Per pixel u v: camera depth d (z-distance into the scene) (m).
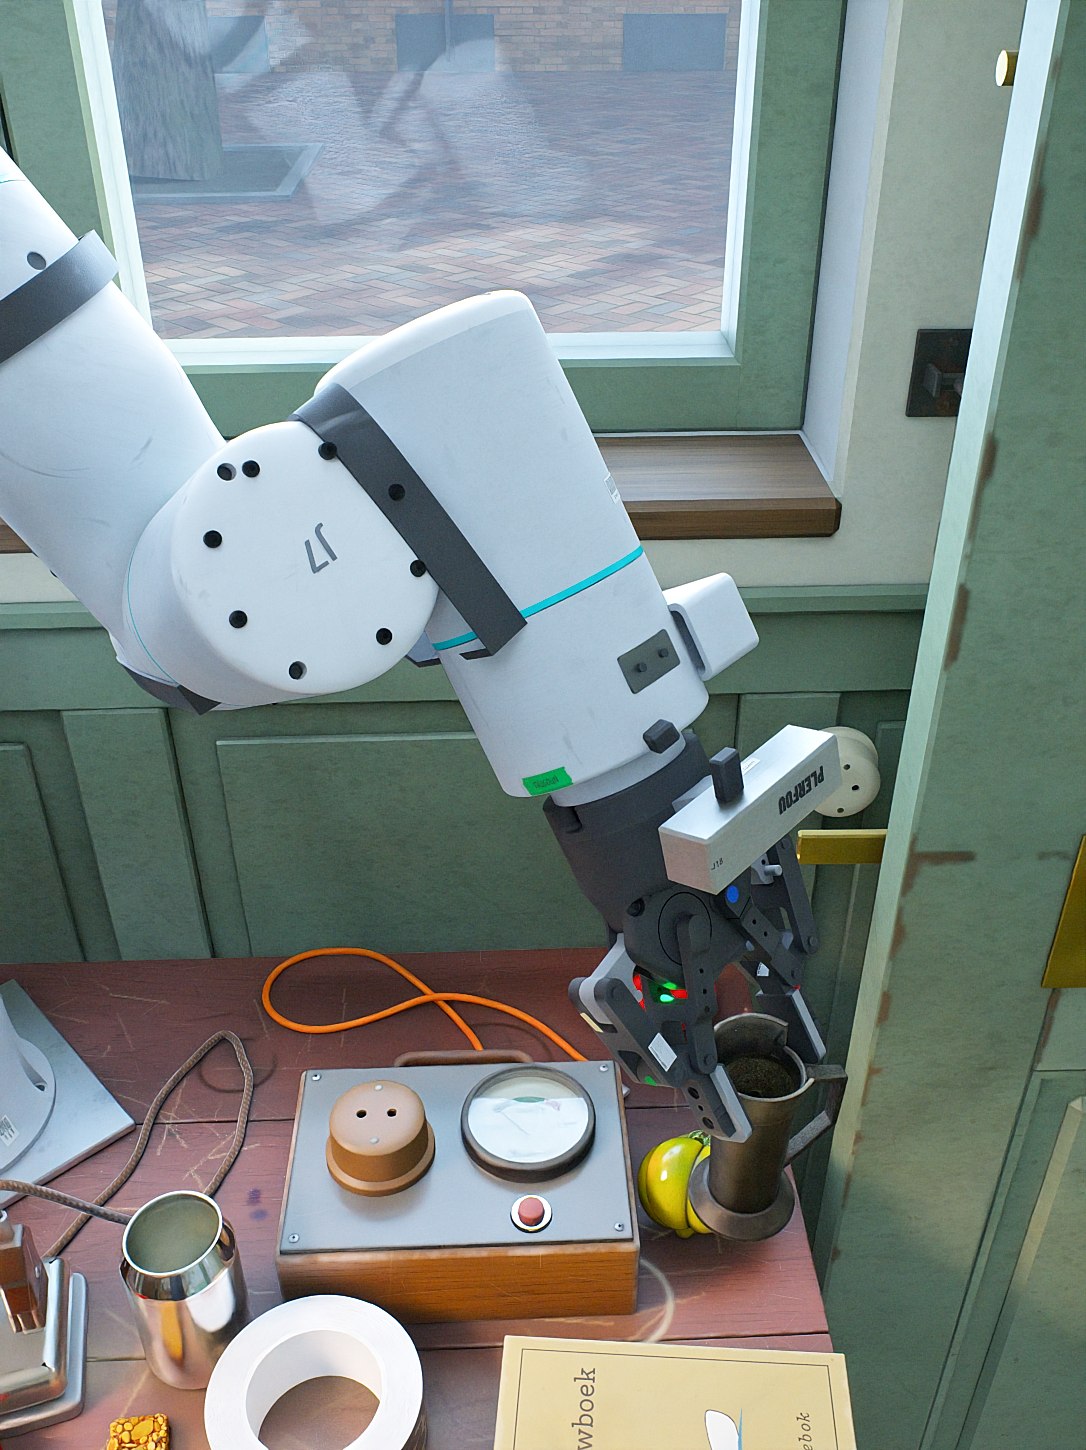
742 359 1.001
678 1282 0.835
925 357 0.869
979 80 0.781
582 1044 1.008
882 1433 1.091
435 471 0.497
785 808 0.513
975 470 0.629
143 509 0.558
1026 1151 0.919
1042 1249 0.966
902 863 0.763
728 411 1.024
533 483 0.500
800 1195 1.383
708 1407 0.730
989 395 0.608
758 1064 0.621
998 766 0.718
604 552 0.514
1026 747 0.712
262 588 0.457
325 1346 0.765
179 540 0.450
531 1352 0.758
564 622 0.507
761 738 1.045
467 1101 0.849
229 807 1.066
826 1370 0.748
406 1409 0.716
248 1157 0.918
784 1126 0.595
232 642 0.454
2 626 0.944
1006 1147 0.893
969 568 0.652
